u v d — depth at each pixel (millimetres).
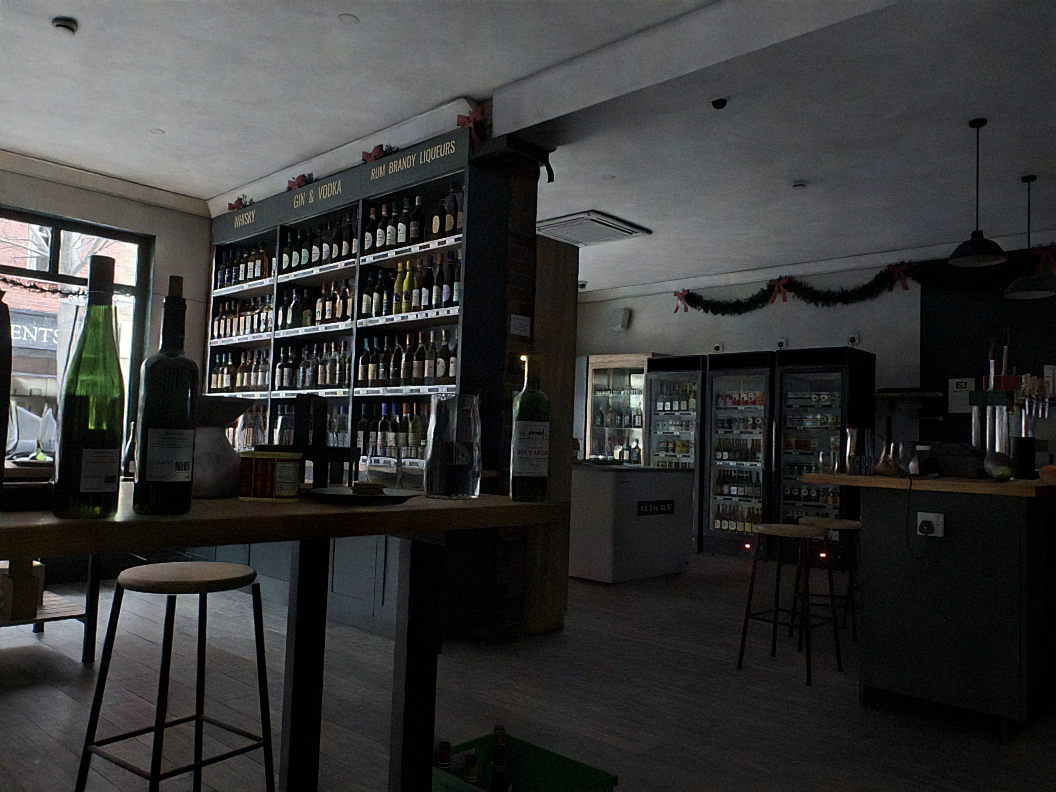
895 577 3253
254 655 3789
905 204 6127
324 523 1214
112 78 4431
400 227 4502
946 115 4516
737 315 8685
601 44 3861
